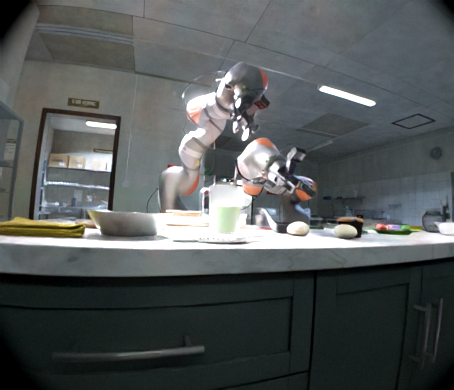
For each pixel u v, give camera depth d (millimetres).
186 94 3898
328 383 453
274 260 398
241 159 907
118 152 3566
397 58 2960
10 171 3035
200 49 3110
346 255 450
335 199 7976
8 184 3018
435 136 5207
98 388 317
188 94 3987
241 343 405
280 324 432
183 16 2527
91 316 331
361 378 493
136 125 3678
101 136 6848
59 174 6404
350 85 3772
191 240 421
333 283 468
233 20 2576
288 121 5446
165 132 3822
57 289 311
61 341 313
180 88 3947
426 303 518
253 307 417
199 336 382
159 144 3779
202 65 3475
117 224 440
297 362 431
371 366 505
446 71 3036
